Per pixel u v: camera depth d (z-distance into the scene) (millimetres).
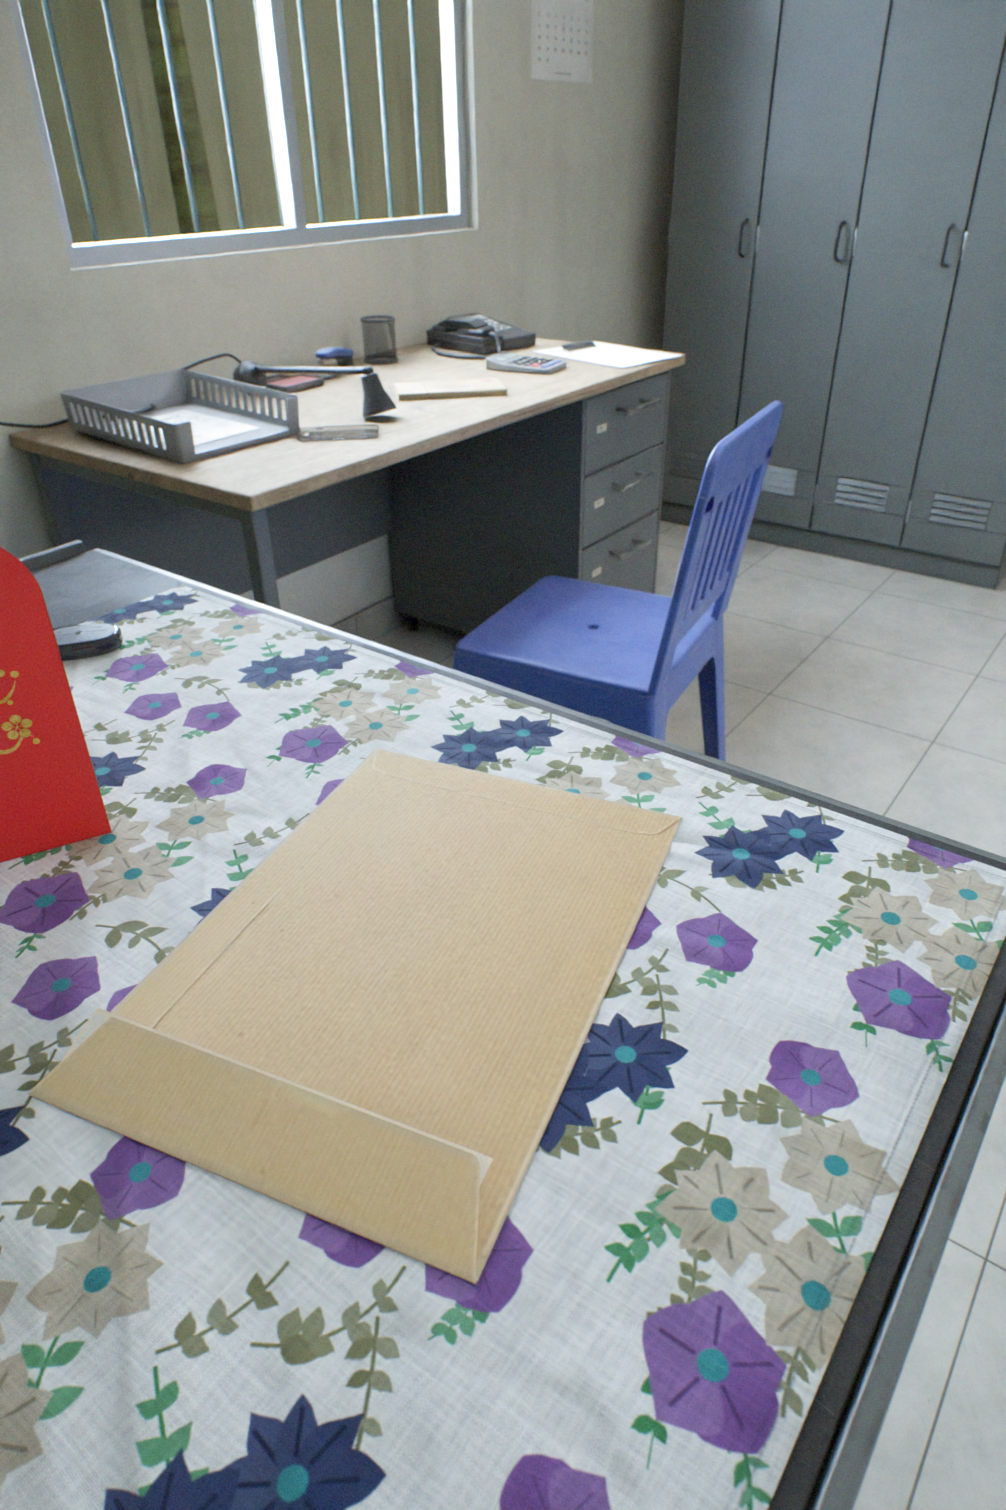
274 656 828
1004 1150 1303
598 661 1628
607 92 2821
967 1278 1157
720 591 1710
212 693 772
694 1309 357
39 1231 386
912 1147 414
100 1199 398
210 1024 475
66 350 1767
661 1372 339
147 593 953
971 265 2601
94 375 1824
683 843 597
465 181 2503
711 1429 323
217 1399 333
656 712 1564
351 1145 407
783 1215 388
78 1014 484
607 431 2188
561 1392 334
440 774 665
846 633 2698
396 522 2566
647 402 2220
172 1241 382
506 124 2520
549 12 2522
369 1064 452
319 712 743
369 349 2227
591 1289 364
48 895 562
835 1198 394
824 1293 361
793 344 2968
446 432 1695
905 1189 398
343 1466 316
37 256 1677
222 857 591
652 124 3054
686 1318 354
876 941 521
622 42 2807
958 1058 455
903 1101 434
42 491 1776
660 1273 369
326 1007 483
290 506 2264
